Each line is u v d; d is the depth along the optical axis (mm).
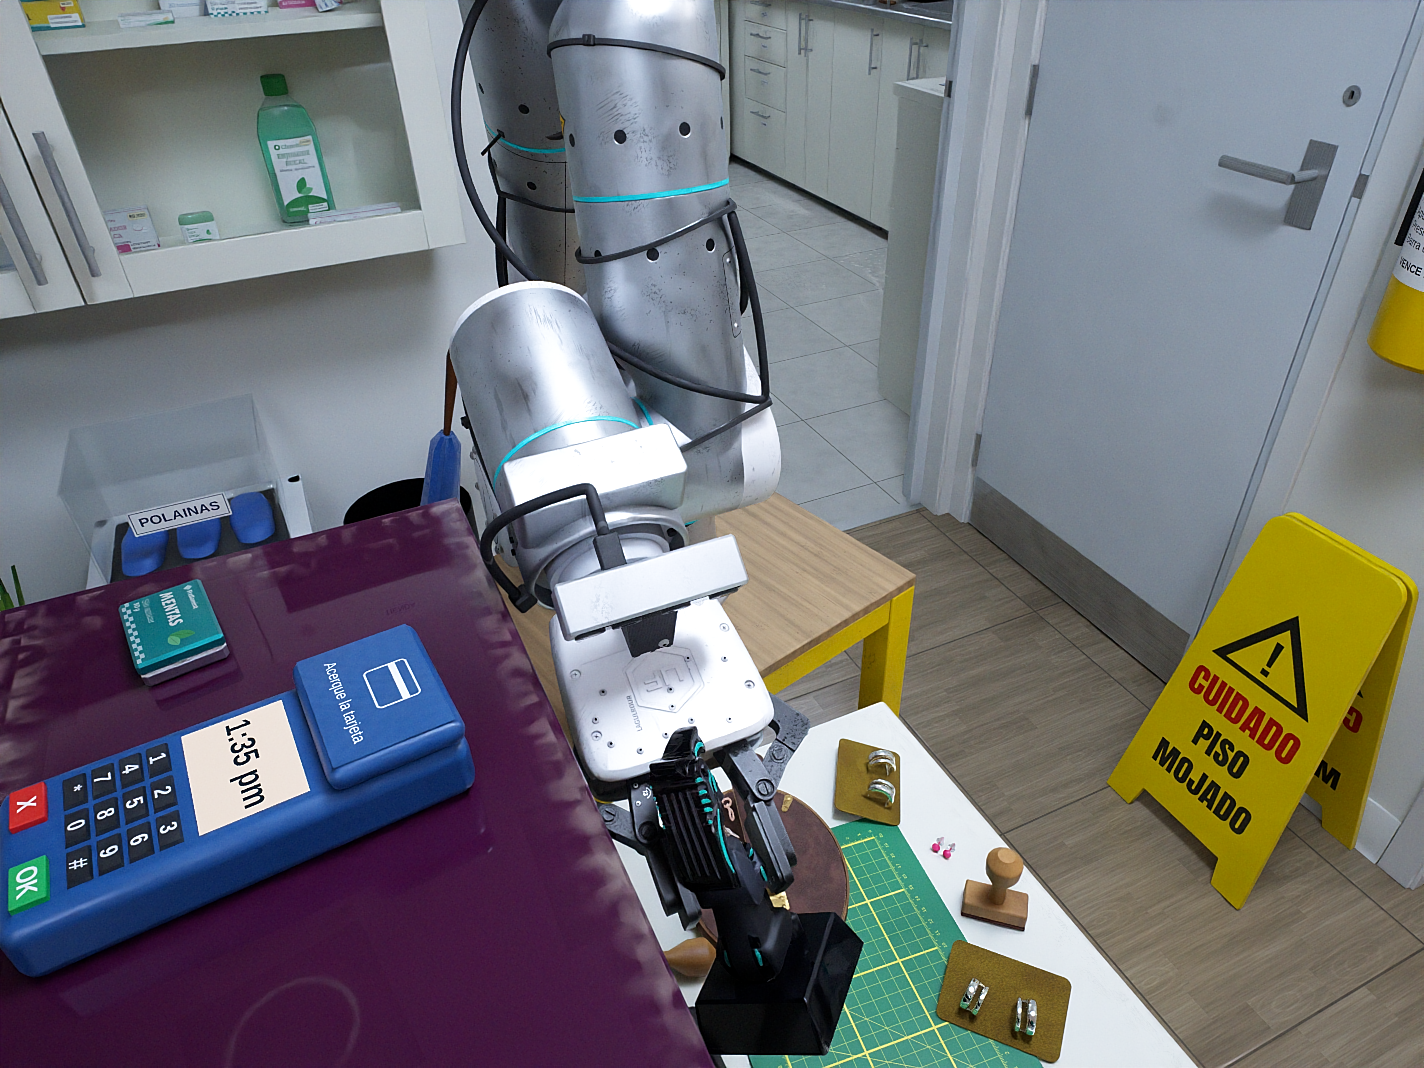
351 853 383
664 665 494
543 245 800
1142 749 1669
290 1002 333
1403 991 1419
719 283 628
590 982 336
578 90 573
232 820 361
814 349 3322
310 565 543
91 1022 330
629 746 469
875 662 1198
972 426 2287
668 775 434
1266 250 1497
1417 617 1431
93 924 339
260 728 399
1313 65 1358
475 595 517
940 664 2018
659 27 551
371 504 1749
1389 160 1289
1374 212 1324
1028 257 1981
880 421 2888
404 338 1658
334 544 560
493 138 727
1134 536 1916
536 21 625
